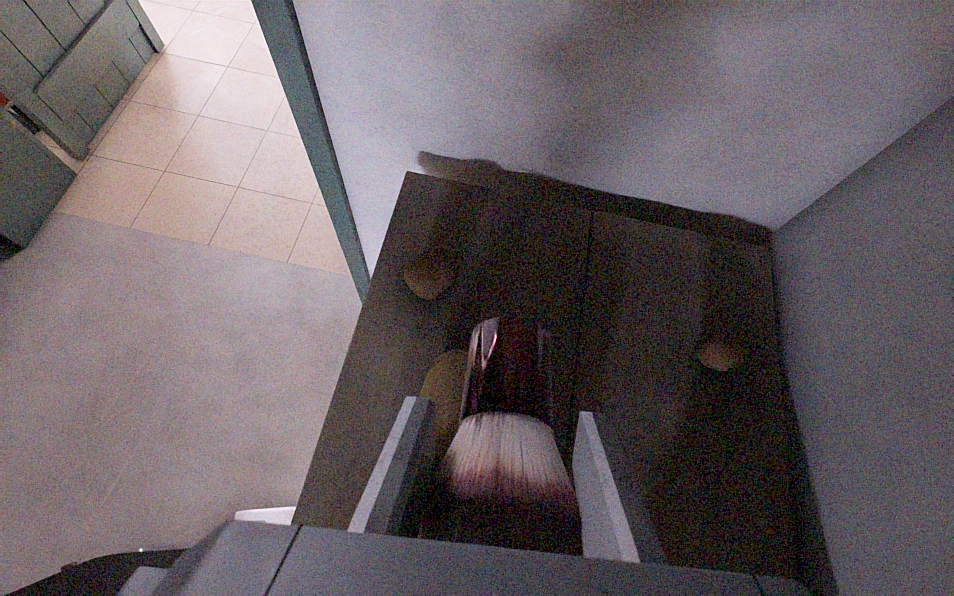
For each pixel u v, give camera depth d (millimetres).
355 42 491
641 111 496
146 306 1315
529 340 157
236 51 1743
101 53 1467
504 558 70
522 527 114
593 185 619
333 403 474
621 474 106
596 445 117
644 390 506
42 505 1097
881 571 386
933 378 378
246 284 1366
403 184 592
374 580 66
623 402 499
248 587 65
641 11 402
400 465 105
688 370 520
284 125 1618
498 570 68
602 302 546
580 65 462
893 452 398
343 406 474
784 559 448
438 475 131
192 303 1329
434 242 561
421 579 67
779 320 580
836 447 456
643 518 93
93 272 1343
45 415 1178
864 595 395
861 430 433
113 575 914
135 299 1320
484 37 455
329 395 1254
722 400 508
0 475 1116
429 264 502
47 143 1511
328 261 1417
